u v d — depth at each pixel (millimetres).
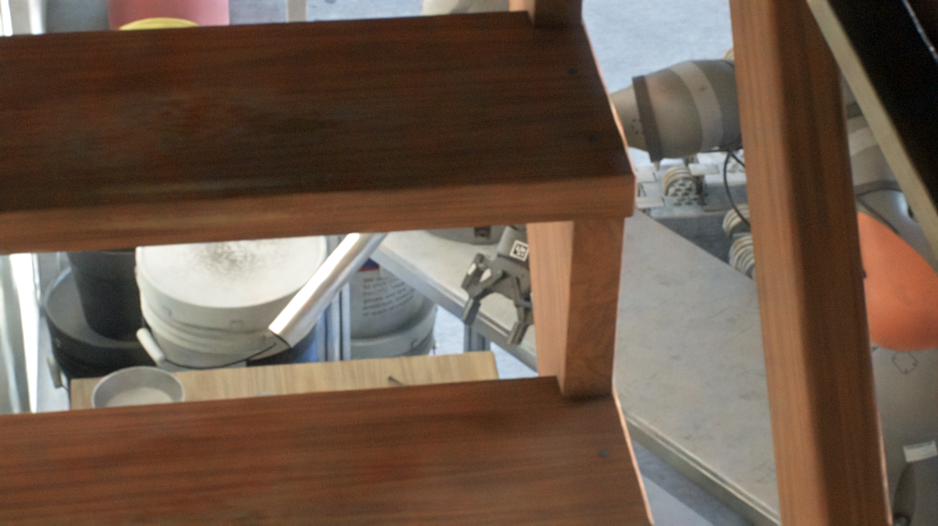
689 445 3376
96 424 1651
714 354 3551
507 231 3219
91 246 1530
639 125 3256
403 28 1709
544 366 1768
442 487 1605
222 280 3716
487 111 1619
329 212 1540
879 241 3066
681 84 3220
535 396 1688
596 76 1661
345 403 1677
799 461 1172
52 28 5705
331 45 1687
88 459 1621
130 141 1577
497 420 1665
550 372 1739
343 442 1641
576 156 1575
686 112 3210
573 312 1639
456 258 3738
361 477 1612
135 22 5246
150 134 1584
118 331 4100
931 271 3030
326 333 4046
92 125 1592
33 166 1549
